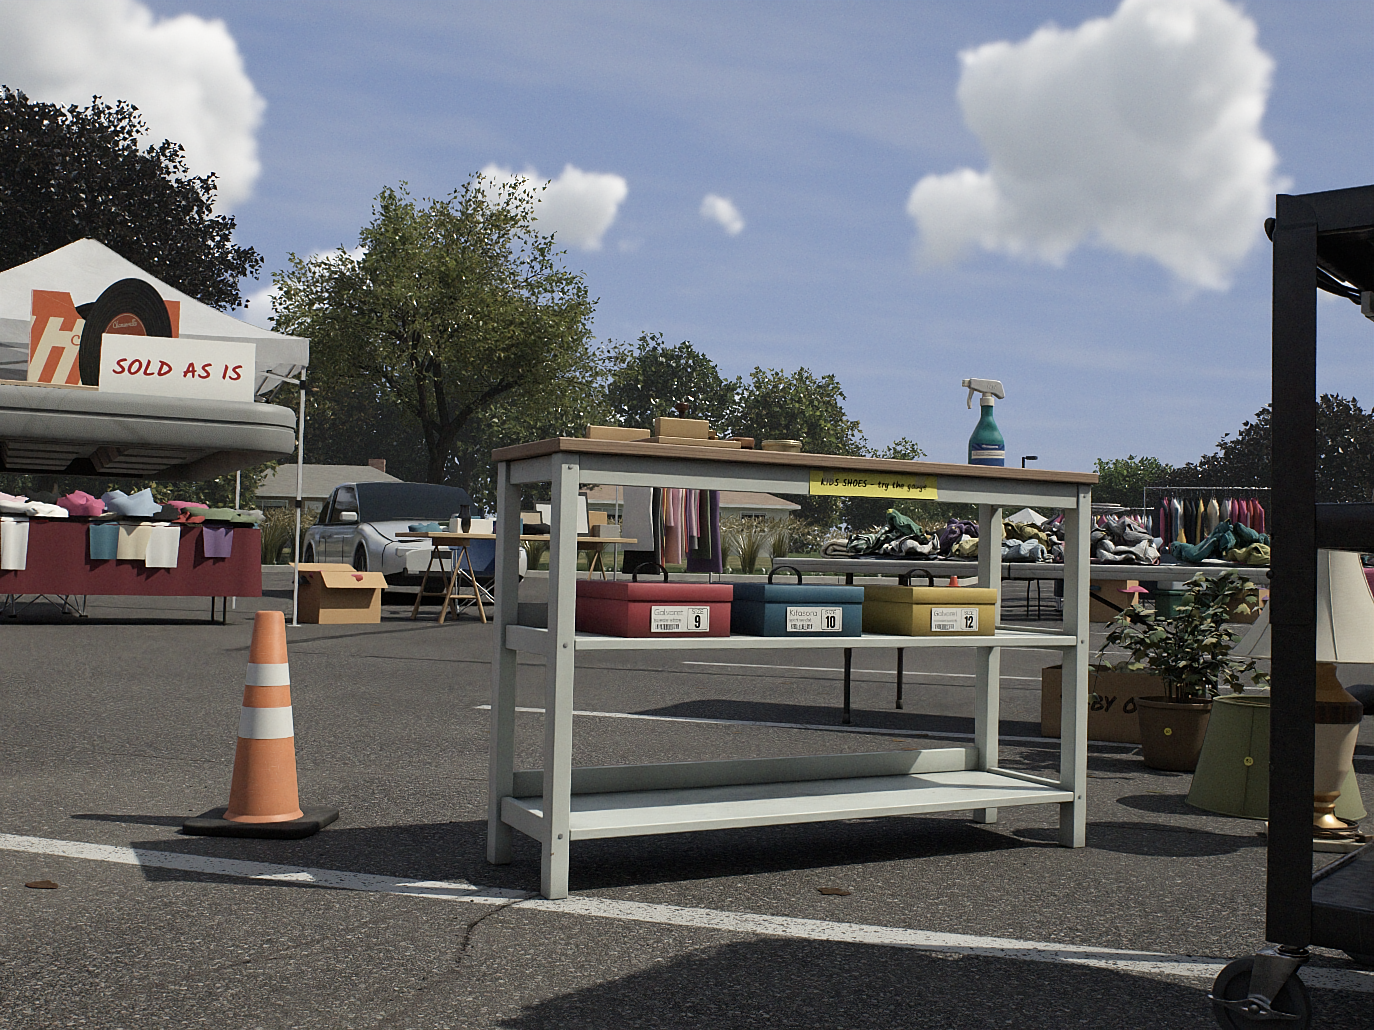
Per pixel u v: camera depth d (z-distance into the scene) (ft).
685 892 7.998
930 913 7.637
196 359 4.608
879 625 9.339
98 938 6.698
